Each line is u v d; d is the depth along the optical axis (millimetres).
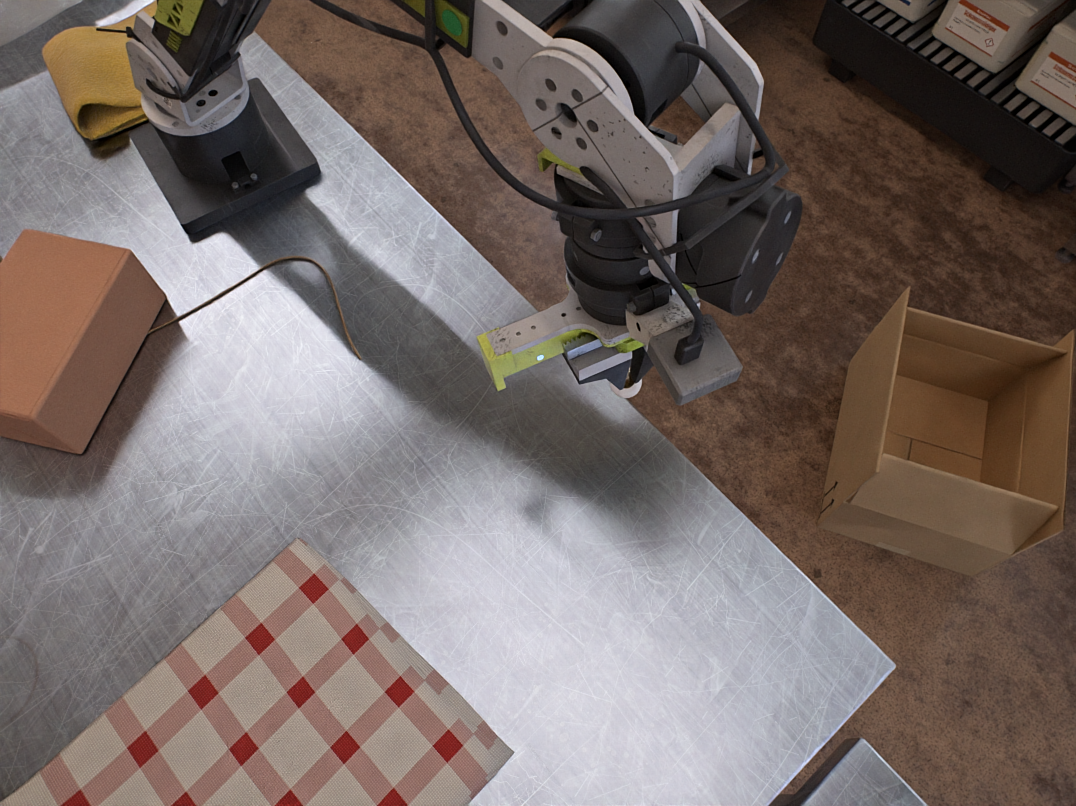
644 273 414
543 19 321
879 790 585
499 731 531
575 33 318
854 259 1814
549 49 312
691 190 351
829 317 1742
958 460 1579
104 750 523
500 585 576
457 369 659
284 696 537
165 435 633
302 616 559
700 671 548
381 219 732
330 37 2166
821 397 1652
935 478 1279
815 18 2191
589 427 634
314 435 632
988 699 1379
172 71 610
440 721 527
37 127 788
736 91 319
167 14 524
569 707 538
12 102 804
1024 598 1459
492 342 456
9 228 730
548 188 1916
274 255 714
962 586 1470
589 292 426
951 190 1906
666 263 336
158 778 514
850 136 1988
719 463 1585
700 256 353
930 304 1756
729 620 564
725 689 543
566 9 354
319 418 639
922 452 1587
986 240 1837
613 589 575
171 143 694
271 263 708
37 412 566
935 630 1434
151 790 511
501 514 601
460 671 549
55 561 586
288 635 553
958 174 1929
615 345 453
